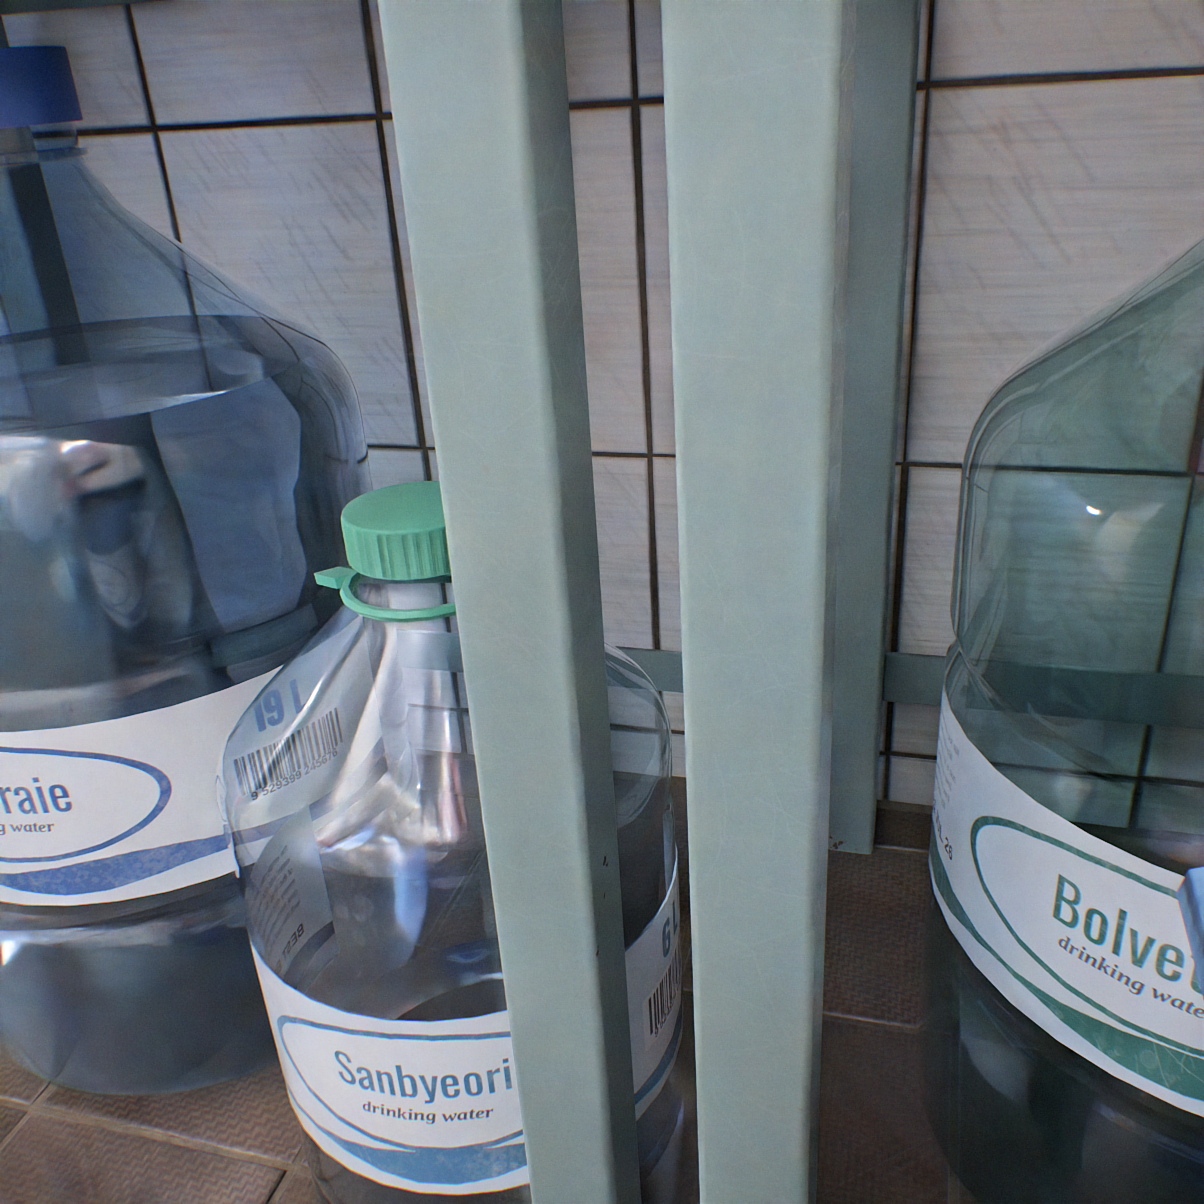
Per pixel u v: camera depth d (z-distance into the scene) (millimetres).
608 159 648
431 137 246
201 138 711
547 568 285
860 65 539
